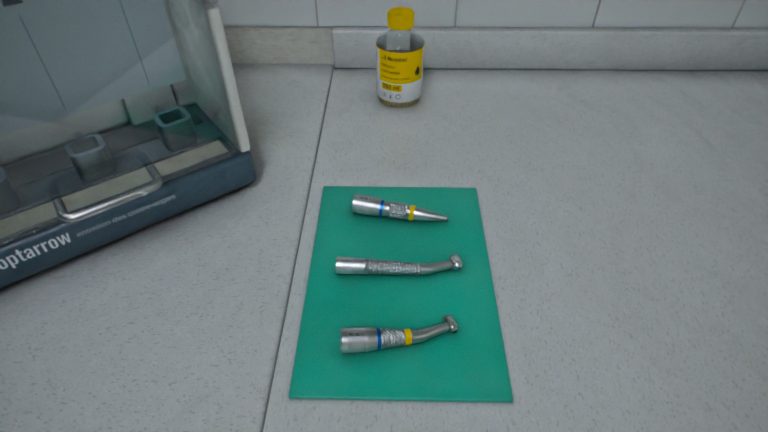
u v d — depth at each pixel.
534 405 0.379
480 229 0.511
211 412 0.376
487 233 0.512
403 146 0.623
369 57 0.756
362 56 0.755
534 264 0.481
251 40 0.763
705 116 0.669
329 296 0.450
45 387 0.392
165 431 0.366
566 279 0.468
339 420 0.372
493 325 0.427
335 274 0.468
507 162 0.598
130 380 0.396
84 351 0.415
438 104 0.695
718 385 0.390
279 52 0.775
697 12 0.717
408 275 0.467
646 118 0.666
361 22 0.737
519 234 0.511
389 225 0.515
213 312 0.443
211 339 0.423
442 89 0.725
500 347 0.411
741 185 0.565
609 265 0.480
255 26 0.748
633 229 0.515
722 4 0.709
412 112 0.680
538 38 0.731
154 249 0.498
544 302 0.449
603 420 0.371
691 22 0.727
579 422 0.370
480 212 0.530
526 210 0.537
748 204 0.542
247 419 0.372
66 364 0.406
